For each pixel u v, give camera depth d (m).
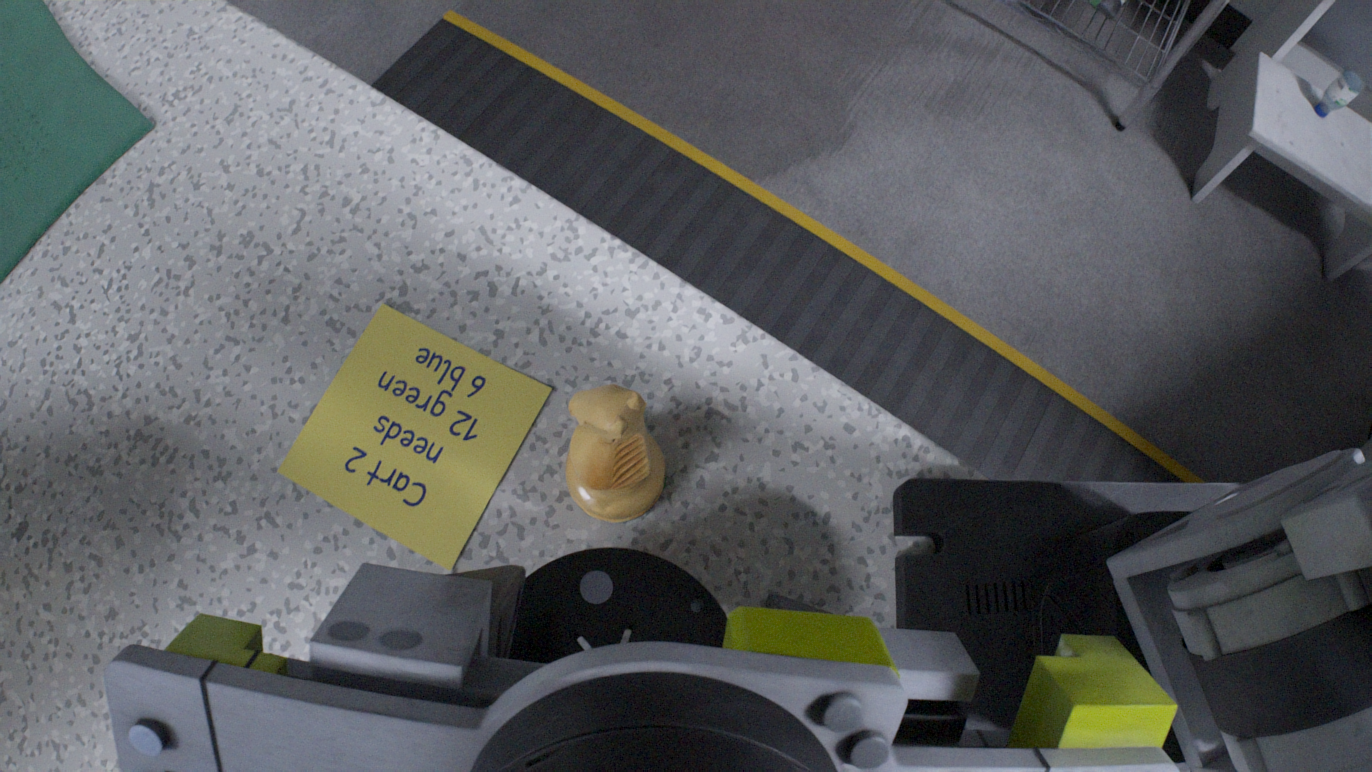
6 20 0.365
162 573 0.289
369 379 0.320
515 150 1.394
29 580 0.281
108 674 0.107
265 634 0.286
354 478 0.307
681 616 0.263
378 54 1.453
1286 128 1.268
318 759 0.111
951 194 1.444
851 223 1.406
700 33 1.518
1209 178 1.439
